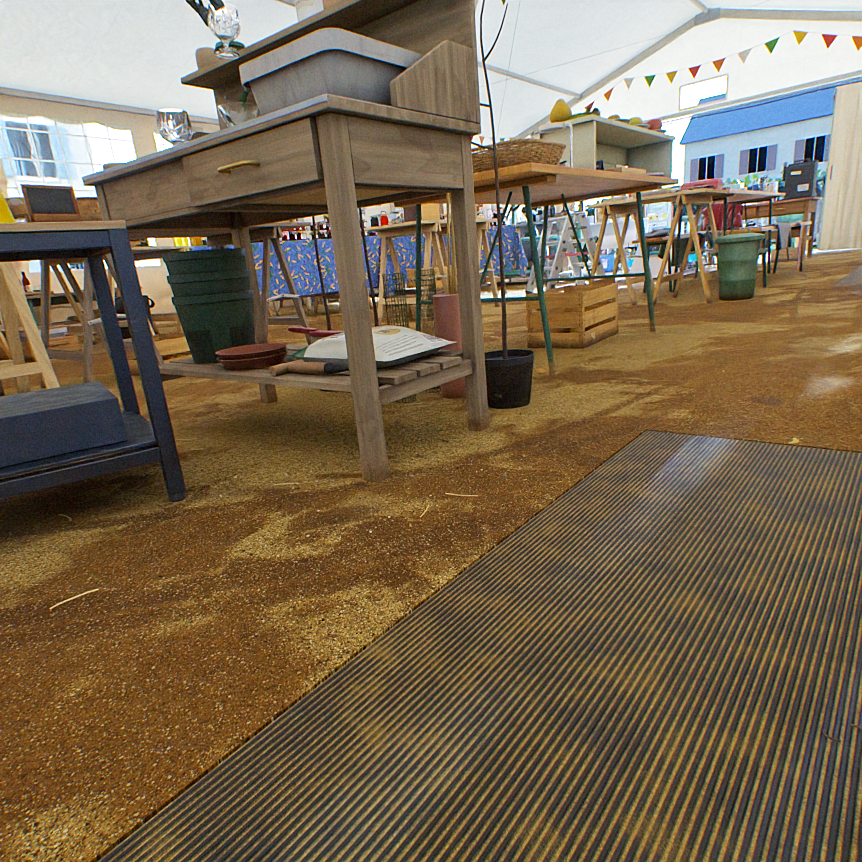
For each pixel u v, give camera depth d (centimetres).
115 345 162.9
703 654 72.5
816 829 51.3
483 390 168.6
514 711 66.2
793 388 184.8
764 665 70.0
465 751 61.8
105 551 115.6
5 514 140.1
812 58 847.1
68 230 116.9
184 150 145.0
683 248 619.9
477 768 59.4
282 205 167.6
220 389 269.4
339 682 73.6
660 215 1221.5
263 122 125.6
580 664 72.7
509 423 175.4
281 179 128.0
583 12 782.4
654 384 205.8
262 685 74.0
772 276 584.4
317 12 162.1
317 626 84.9
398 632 81.8
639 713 64.5
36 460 126.7
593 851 50.7
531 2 719.5
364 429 135.3
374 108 122.6
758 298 420.6
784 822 52.2
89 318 279.2
